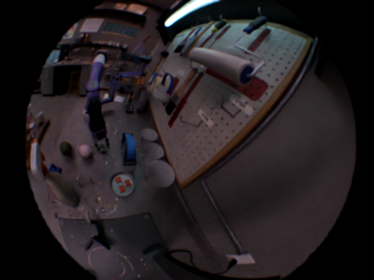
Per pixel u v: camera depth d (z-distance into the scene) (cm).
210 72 28.3
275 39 9.2
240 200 21.6
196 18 28.4
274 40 9.7
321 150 7.4
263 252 10.2
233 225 21.3
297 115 12.3
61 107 66.7
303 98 10.4
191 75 29.5
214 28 19.9
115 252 10.3
